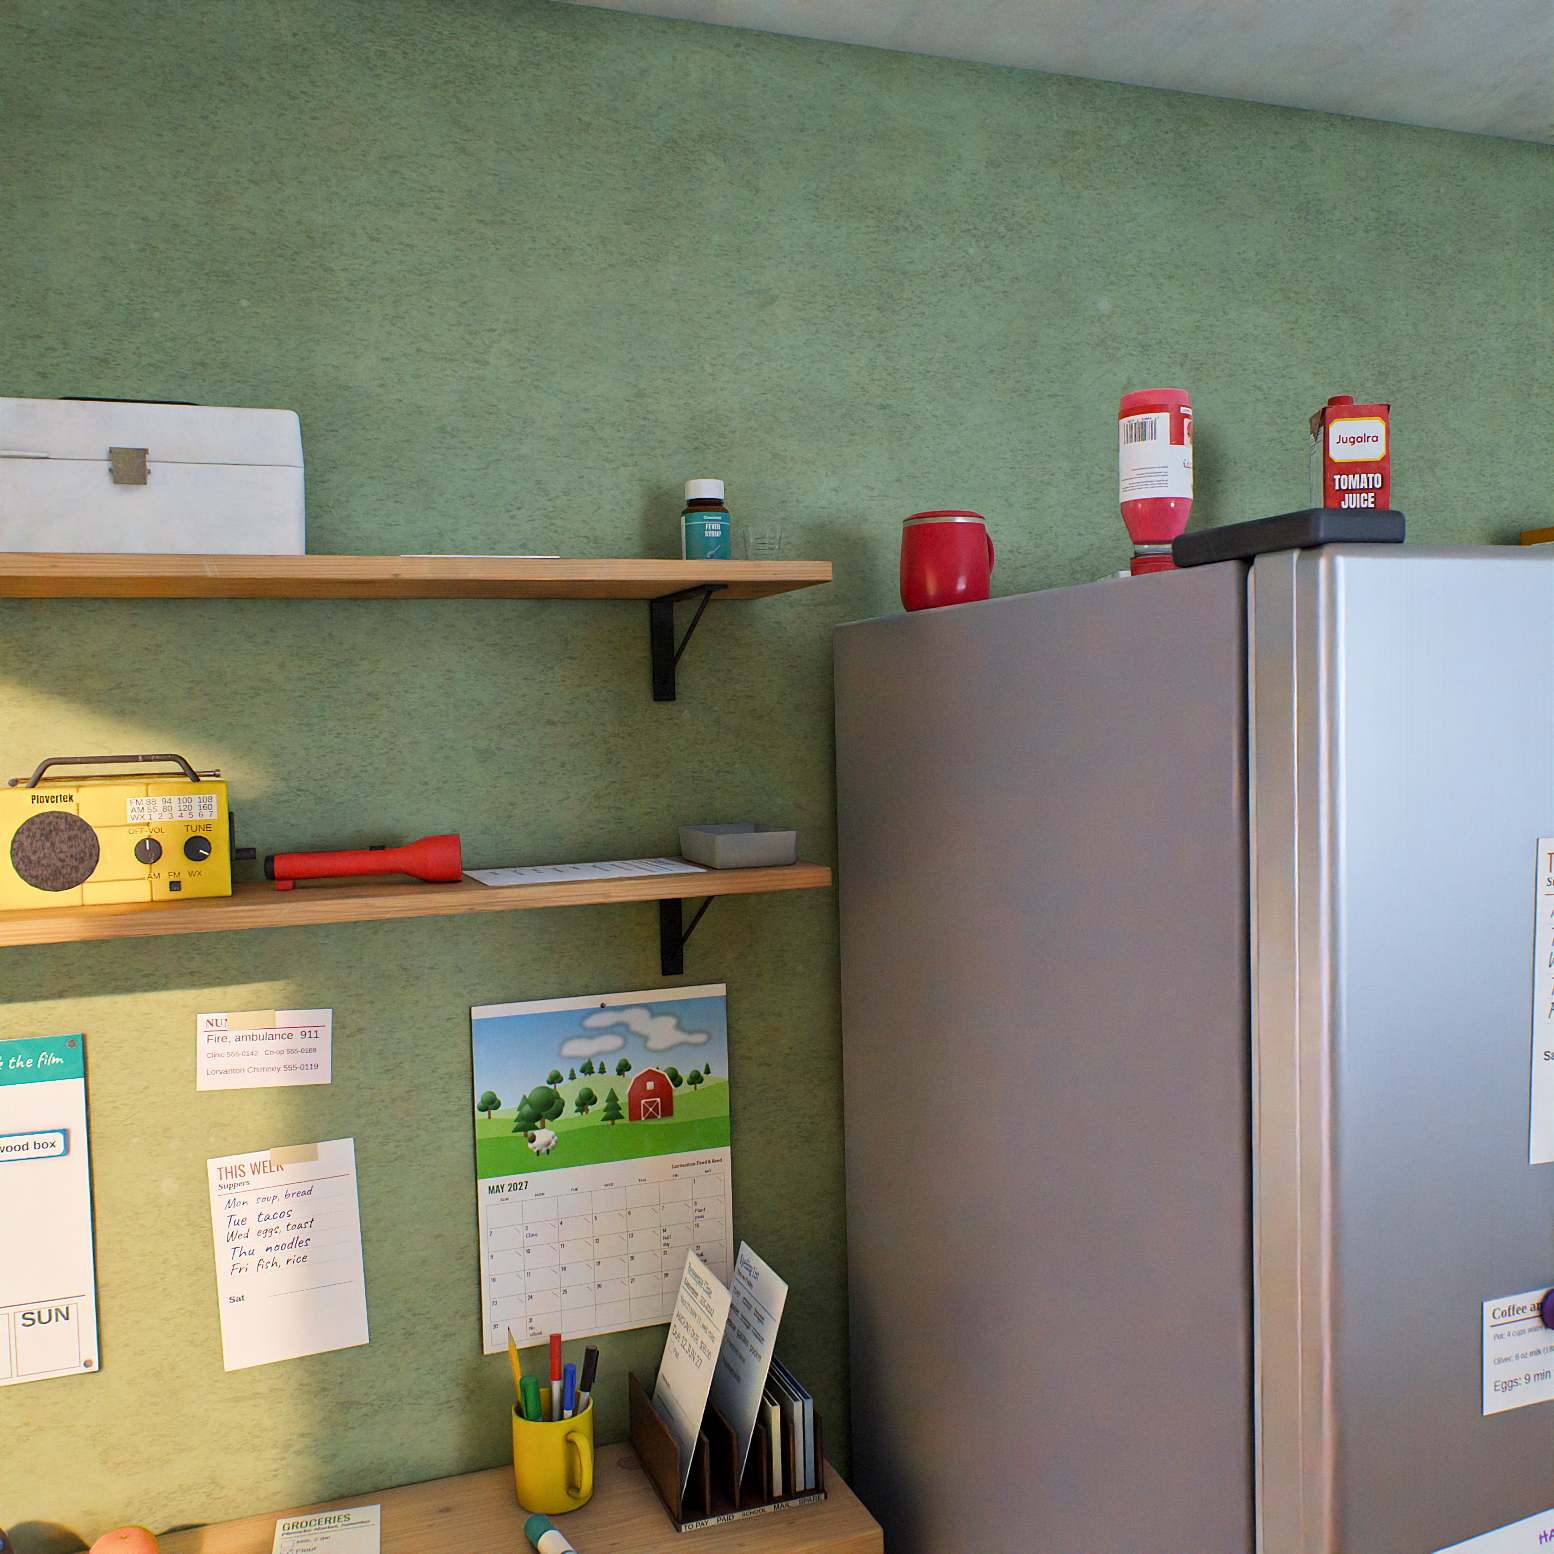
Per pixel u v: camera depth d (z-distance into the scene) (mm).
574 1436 1460
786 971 1673
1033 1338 1283
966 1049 1379
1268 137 1856
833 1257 1707
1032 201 1743
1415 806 934
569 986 1586
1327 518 916
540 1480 1471
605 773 1591
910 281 1693
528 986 1570
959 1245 1409
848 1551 1425
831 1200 1703
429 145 1501
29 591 1320
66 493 1223
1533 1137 978
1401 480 1950
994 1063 1329
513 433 1542
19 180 1374
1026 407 1751
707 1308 1517
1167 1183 1088
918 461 1705
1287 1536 977
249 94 1440
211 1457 1477
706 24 1597
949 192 1706
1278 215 1866
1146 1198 1114
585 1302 1598
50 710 1401
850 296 1668
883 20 1602
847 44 1655
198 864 1335
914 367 1699
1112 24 1625
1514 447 2015
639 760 1603
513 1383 1581
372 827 1508
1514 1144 974
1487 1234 969
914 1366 1516
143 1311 1450
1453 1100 954
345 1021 1506
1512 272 2002
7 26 1366
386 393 1496
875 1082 1579
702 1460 1460
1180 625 1045
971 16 1597
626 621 1592
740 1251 1619
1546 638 967
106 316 1404
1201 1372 1058
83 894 1304
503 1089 1559
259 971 1475
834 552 1673
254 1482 1493
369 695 1502
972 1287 1387
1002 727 1290
